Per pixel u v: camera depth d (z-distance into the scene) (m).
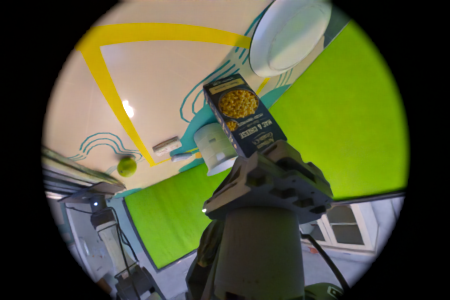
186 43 0.159
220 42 0.184
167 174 0.815
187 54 0.179
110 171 0.367
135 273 0.216
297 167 0.067
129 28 0.099
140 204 0.777
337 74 0.319
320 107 0.421
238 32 0.177
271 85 0.418
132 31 0.104
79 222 1.049
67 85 0.101
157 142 0.390
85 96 0.132
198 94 0.291
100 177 0.329
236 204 0.075
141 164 0.465
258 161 0.057
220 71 0.254
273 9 0.143
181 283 1.658
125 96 0.183
